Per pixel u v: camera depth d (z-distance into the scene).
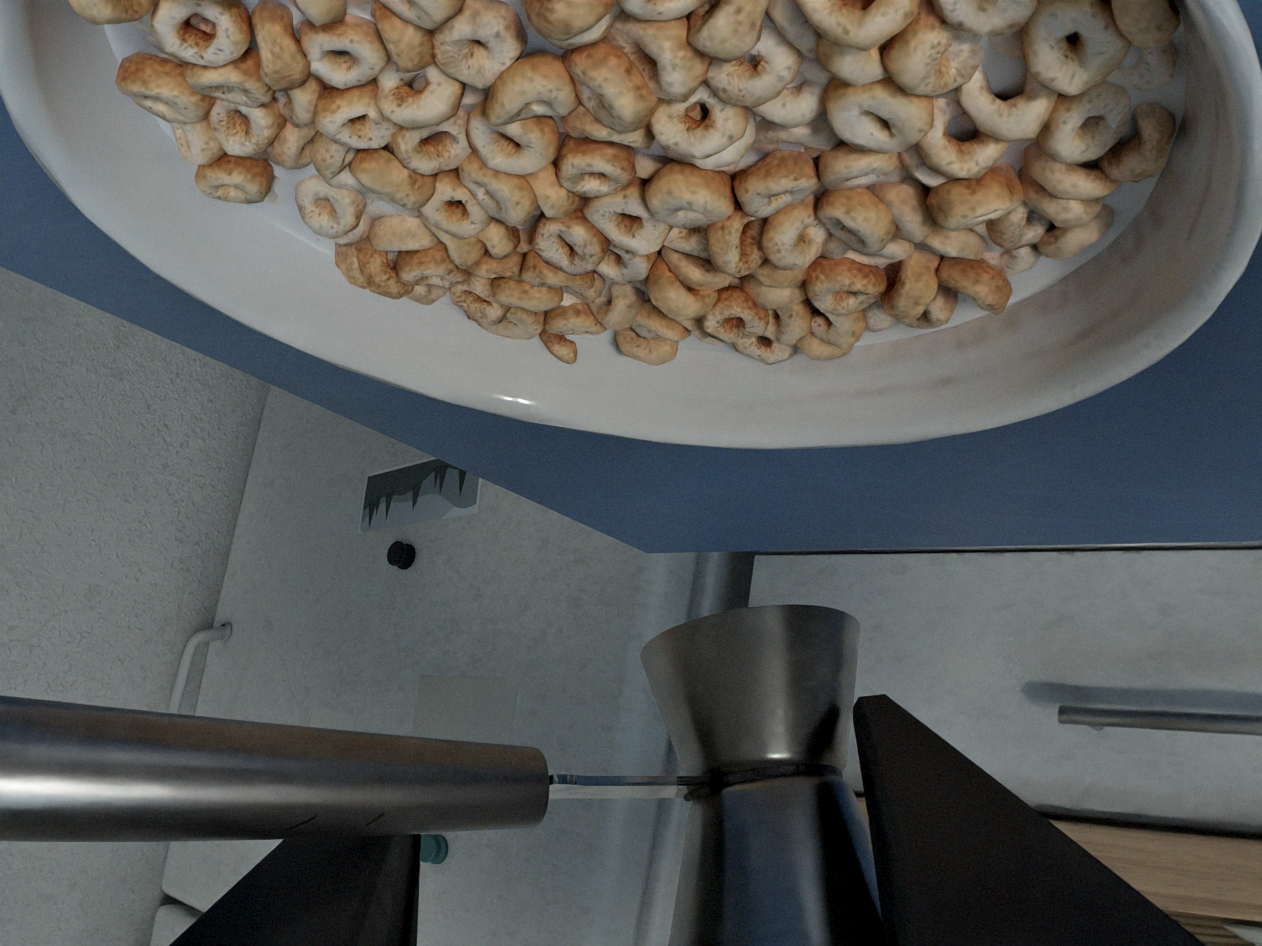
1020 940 0.083
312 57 0.131
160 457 1.057
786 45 0.116
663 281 0.172
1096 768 0.517
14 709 0.098
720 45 0.111
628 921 0.681
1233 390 0.262
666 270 0.172
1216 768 0.474
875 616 0.630
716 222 0.151
